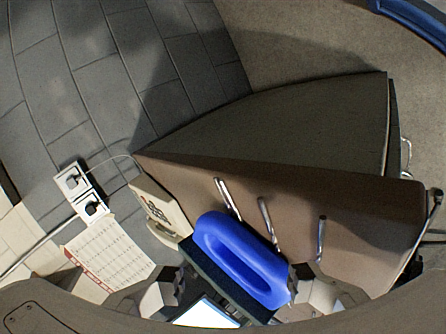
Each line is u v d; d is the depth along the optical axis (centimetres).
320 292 6.5
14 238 34.3
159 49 63.3
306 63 65.7
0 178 28.7
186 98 74.6
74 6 36.0
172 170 26.5
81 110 49.7
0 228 30.3
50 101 41.6
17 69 29.6
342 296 5.1
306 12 50.0
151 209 45.8
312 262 8.2
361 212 6.9
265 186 11.9
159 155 33.8
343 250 9.0
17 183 36.3
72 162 50.0
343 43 48.6
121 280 63.1
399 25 27.9
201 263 20.2
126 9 50.0
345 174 9.1
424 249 53.4
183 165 22.4
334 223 8.6
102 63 50.9
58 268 45.8
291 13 54.5
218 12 76.8
